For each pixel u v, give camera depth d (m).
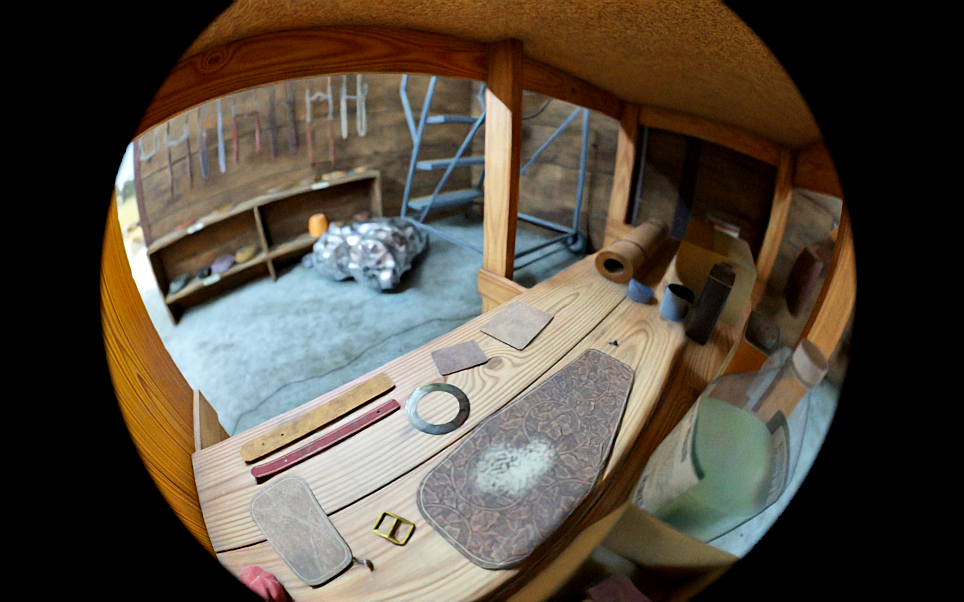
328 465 0.300
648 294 0.650
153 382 0.209
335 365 0.854
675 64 0.399
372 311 1.127
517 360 0.498
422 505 0.267
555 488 0.286
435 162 1.474
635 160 1.232
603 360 0.484
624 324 0.583
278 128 1.120
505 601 0.157
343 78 1.165
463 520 0.252
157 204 0.720
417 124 1.707
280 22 0.217
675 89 0.603
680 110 0.884
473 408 0.407
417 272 1.425
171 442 0.187
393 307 1.156
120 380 0.110
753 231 0.863
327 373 0.819
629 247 0.747
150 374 0.207
